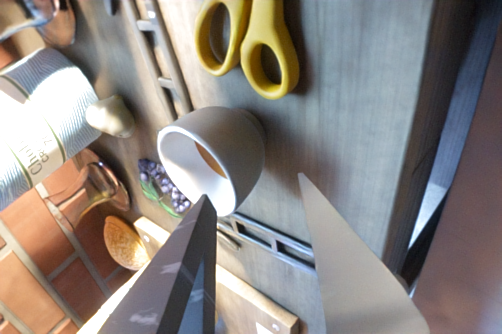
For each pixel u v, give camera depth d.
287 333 0.505
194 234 0.134
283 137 0.308
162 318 0.113
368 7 0.197
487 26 0.707
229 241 0.473
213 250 0.147
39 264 0.743
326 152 0.288
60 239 0.754
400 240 0.460
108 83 0.426
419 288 0.544
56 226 0.734
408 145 0.239
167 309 0.115
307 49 0.240
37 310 0.789
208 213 0.145
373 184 0.278
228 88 0.311
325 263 0.106
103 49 0.388
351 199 0.303
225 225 0.456
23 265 0.718
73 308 0.863
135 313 0.116
